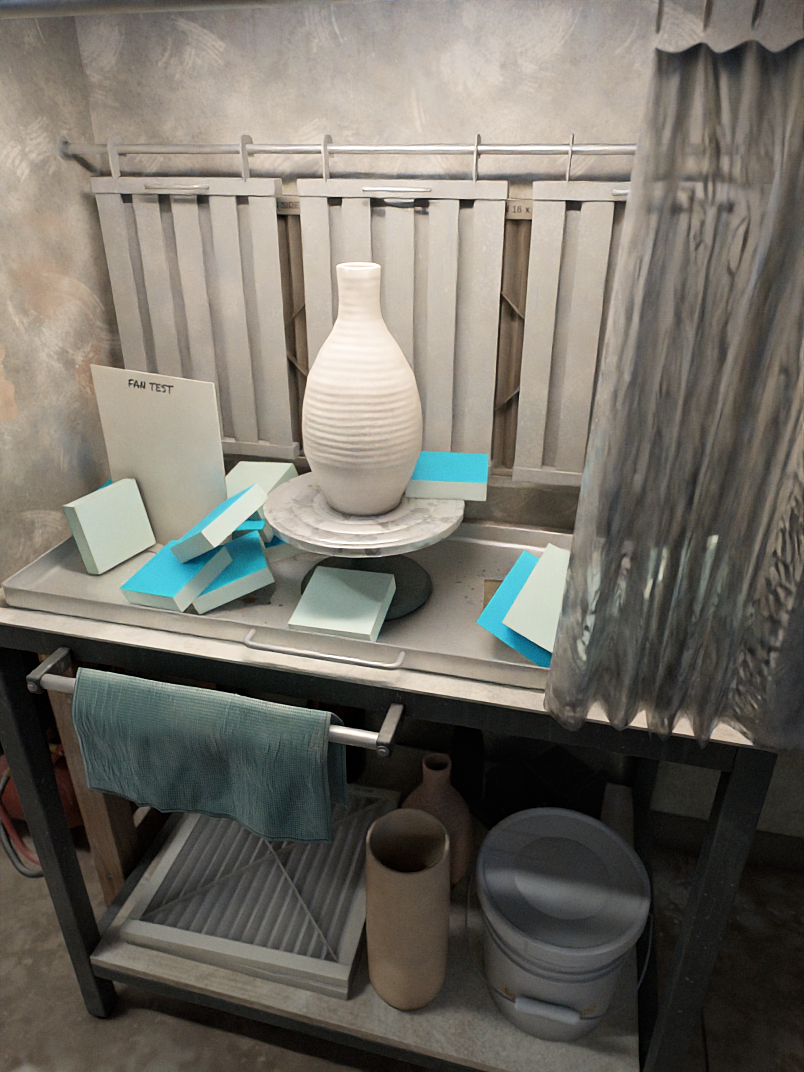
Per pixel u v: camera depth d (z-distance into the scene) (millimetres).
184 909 1281
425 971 1102
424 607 947
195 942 1210
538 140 932
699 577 841
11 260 945
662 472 999
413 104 949
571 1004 1063
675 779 1564
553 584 798
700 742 747
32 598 931
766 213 838
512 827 1176
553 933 1015
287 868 1344
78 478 1119
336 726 792
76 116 1028
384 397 811
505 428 1098
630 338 933
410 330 996
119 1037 1289
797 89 846
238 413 1117
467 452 1054
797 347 818
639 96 886
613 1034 1127
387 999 1140
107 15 992
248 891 1315
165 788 857
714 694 751
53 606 928
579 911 1045
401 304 984
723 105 870
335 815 1449
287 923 1257
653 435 980
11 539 1000
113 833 1348
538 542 1086
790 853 1571
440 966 1127
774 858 1588
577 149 858
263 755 799
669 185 846
